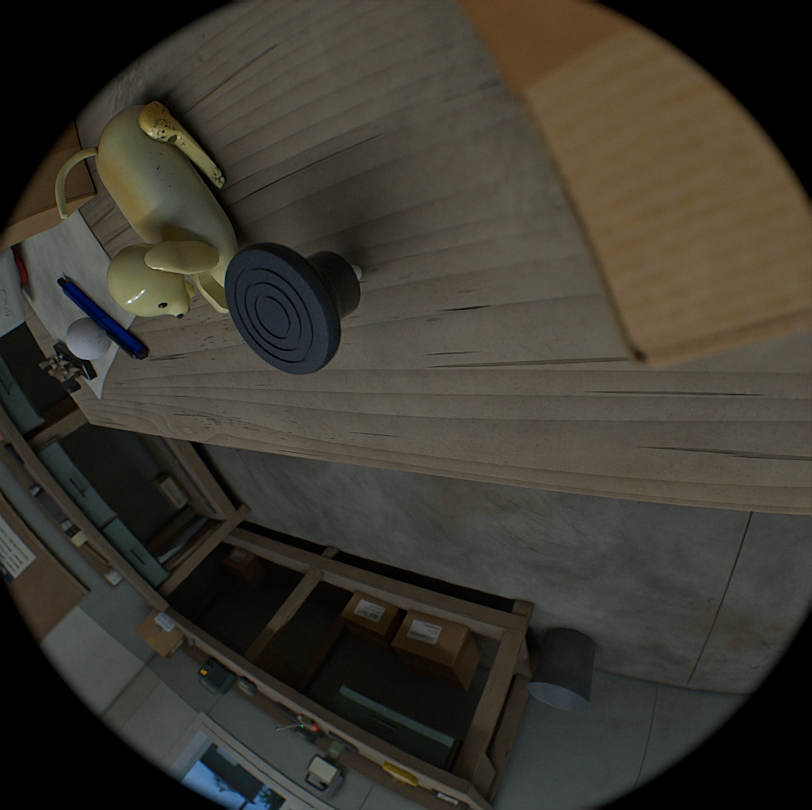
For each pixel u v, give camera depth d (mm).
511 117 126
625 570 1427
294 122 161
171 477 2708
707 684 1606
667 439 167
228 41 149
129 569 2048
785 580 1106
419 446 246
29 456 1634
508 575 1795
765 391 136
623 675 1868
